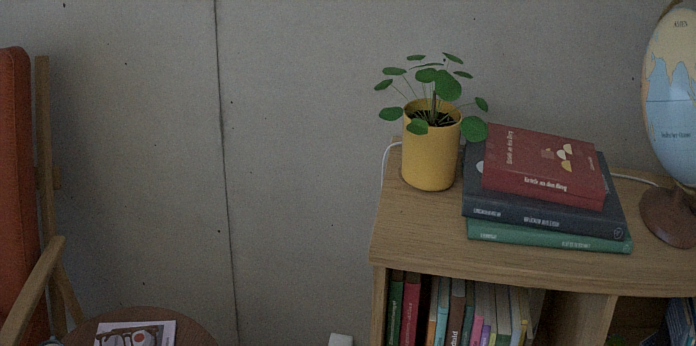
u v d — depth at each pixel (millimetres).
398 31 1031
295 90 1123
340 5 1038
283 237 1261
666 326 894
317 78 1103
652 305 1081
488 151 862
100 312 1524
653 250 772
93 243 1425
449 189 932
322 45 1075
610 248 769
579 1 923
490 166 823
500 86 1021
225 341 1430
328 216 1213
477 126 844
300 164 1182
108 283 1467
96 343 976
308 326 1342
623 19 908
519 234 794
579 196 784
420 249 796
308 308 1320
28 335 1068
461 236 822
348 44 1063
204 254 1336
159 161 1268
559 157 849
